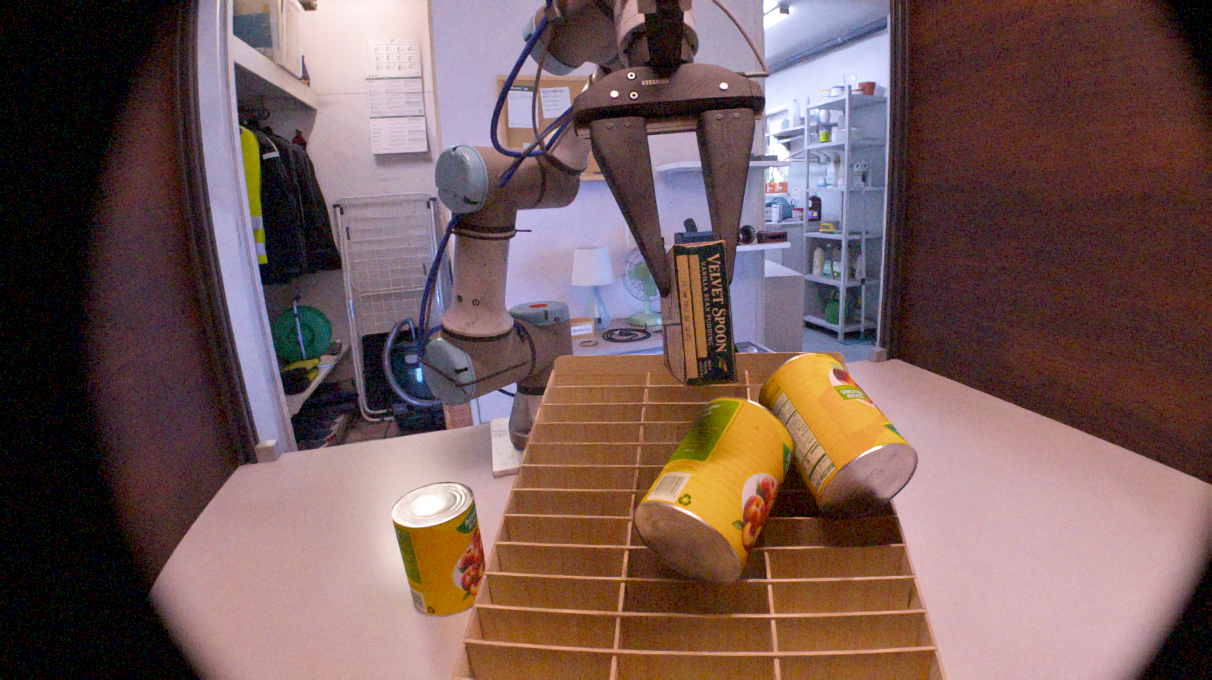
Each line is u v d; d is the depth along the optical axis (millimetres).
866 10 3471
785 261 4306
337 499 646
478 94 1751
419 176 2849
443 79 1701
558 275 1980
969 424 800
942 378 1004
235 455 720
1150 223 619
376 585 491
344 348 2809
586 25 430
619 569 360
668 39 349
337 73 2587
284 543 550
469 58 1715
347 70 2601
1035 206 784
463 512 452
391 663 398
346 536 569
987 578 469
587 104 351
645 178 344
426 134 2815
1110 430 700
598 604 342
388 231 2851
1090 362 724
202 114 1390
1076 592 433
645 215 338
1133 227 642
